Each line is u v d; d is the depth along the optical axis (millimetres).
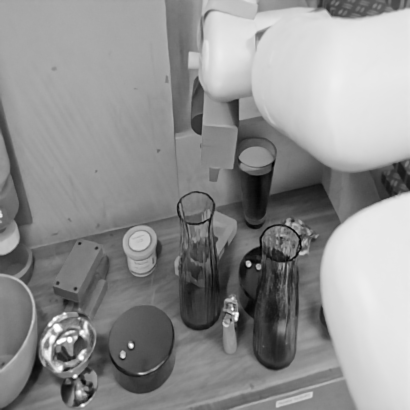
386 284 280
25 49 893
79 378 879
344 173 1576
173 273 1047
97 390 890
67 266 949
